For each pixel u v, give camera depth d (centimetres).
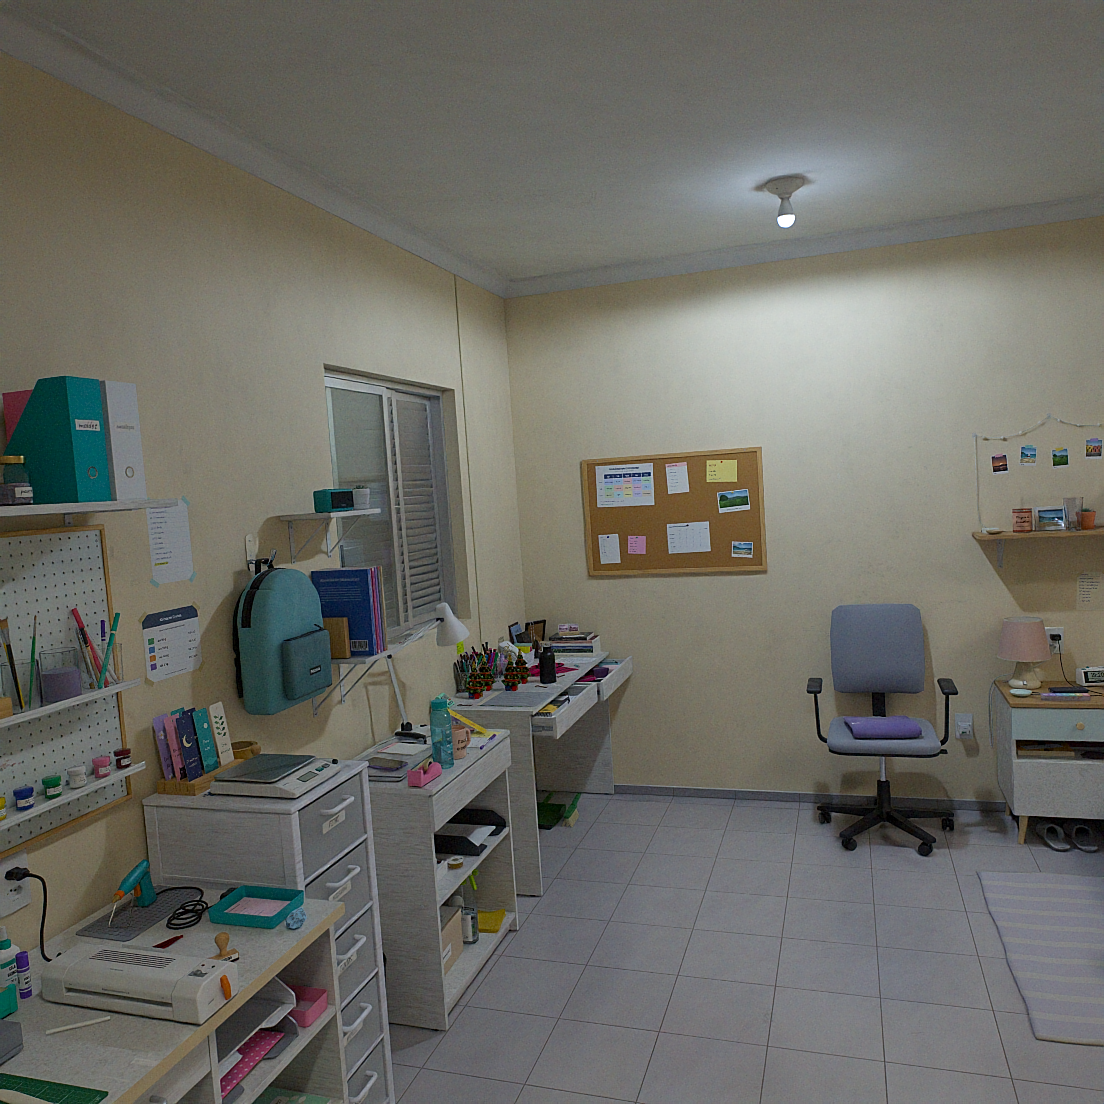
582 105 253.5
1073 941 300.3
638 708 466.1
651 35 216.2
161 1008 156.3
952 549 411.9
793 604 436.6
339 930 220.7
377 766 284.9
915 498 414.9
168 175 235.7
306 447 291.4
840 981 287.0
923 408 410.3
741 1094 237.8
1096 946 296.3
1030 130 296.3
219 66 217.4
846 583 427.9
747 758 450.6
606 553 462.4
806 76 244.4
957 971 288.2
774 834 406.6
